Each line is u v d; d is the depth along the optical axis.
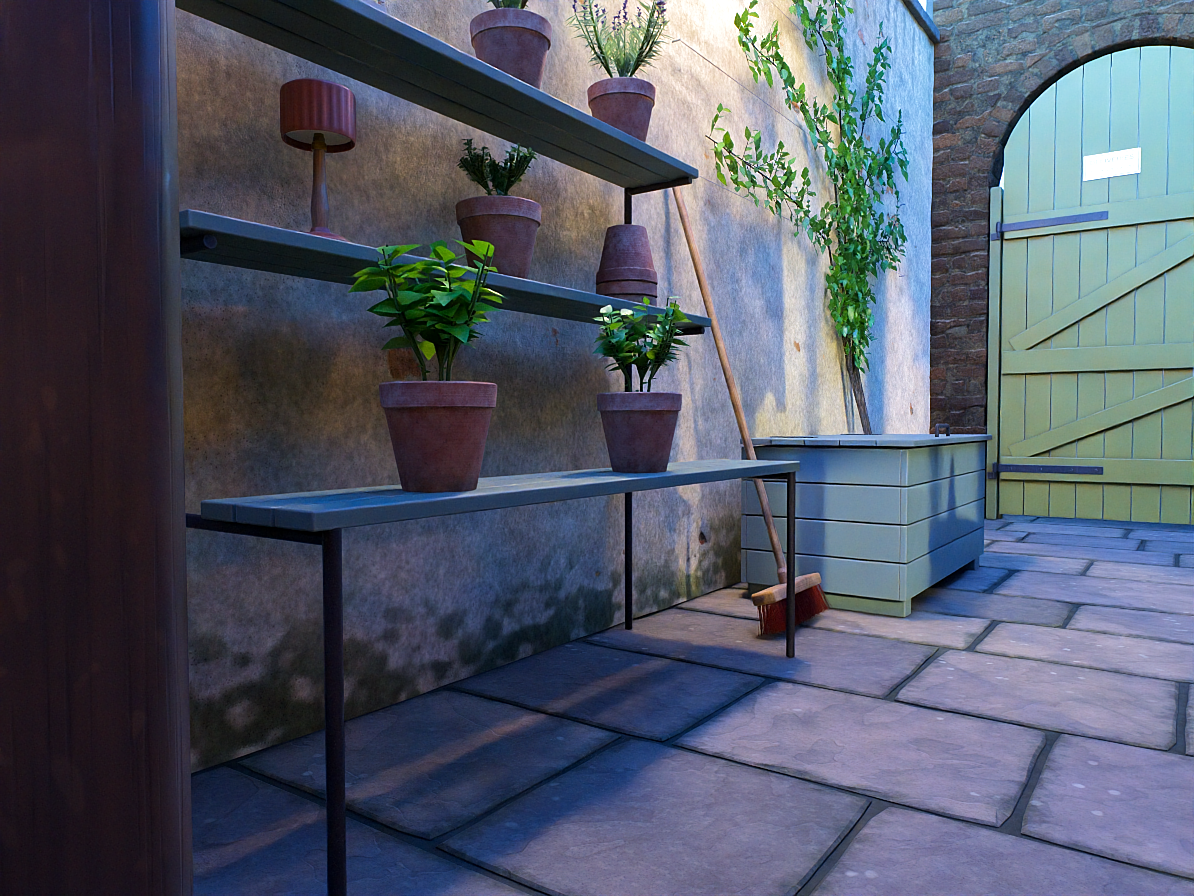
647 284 1.844
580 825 1.111
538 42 1.566
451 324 1.084
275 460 1.379
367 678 1.540
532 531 1.915
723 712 1.540
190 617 1.267
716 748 1.372
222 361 1.302
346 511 0.894
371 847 1.054
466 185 1.724
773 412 2.987
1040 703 1.584
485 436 1.123
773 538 2.188
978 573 2.937
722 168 2.635
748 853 1.037
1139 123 4.114
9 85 0.058
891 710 1.547
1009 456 4.496
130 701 0.065
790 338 3.103
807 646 1.991
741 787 1.223
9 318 0.058
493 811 1.164
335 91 1.191
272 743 1.387
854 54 3.600
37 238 0.060
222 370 1.302
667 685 1.699
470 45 1.727
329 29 1.261
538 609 1.943
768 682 1.736
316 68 1.431
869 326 3.620
